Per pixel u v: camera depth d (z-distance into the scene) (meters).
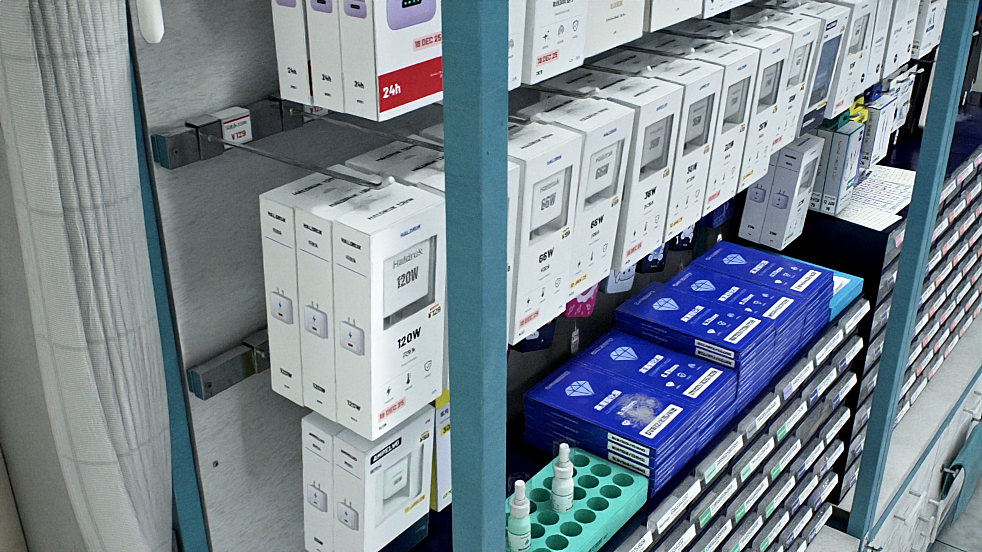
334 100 0.792
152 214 0.928
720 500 1.355
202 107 0.933
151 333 0.895
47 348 0.863
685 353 1.383
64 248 0.799
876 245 1.731
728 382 1.328
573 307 1.375
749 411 1.389
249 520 1.134
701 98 1.147
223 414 1.059
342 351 0.837
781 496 1.581
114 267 0.833
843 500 1.975
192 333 0.997
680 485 1.299
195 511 1.071
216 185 0.971
